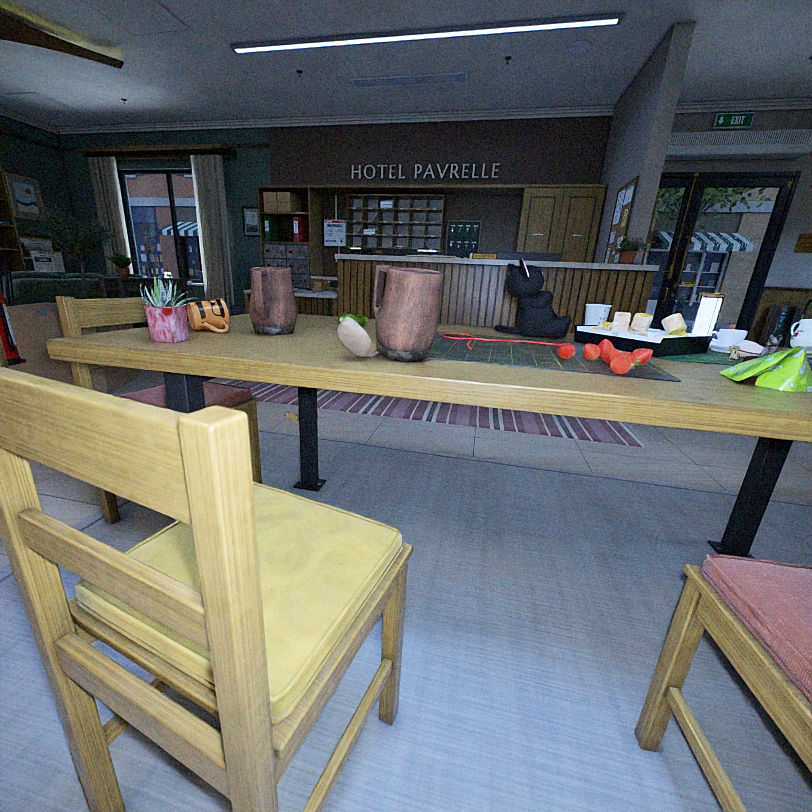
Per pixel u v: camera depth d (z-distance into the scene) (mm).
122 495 344
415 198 5100
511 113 4653
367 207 5108
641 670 980
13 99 5034
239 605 315
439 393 691
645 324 1098
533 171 4816
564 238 4563
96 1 3073
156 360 805
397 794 722
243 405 1463
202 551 302
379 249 3324
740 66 3547
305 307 3933
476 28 3143
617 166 4072
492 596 1189
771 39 3153
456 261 3087
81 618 546
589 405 640
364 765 763
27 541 473
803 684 488
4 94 4883
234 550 299
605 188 4335
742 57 3411
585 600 1191
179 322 892
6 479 452
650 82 3391
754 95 4050
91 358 841
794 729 493
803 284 4554
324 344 959
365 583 583
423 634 1051
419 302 743
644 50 3377
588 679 951
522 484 1863
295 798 710
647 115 3373
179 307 885
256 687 355
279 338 1016
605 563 1354
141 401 1306
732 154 4187
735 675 979
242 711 345
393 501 1669
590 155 4640
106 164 5818
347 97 4532
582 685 936
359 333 748
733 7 2821
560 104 4455
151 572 384
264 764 390
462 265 3127
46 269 5907
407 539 1430
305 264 5383
